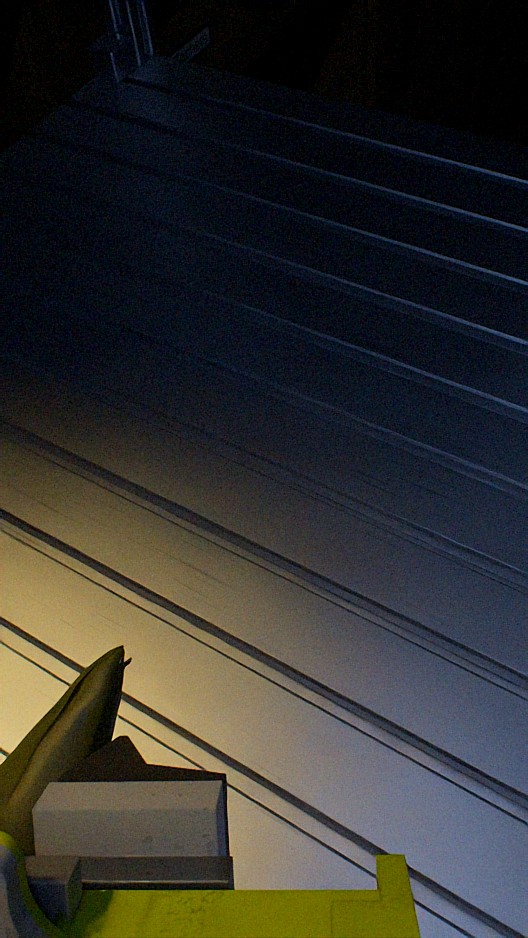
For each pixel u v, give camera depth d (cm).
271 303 52.0
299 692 38.3
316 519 42.3
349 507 43.8
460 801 33.8
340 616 39.1
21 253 56.9
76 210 59.3
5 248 57.4
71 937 14.1
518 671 36.8
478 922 32.3
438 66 149.6
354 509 43.6
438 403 46.2
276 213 58.4
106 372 49.6
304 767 35.1
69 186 61.1
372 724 37.1
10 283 56.0
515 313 49.7
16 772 22.0
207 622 39.5
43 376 49.9
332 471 44.0
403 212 56.2
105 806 16.3
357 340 49.5
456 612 38.7
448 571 40.0
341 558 40.9
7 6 90.2
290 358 49.1
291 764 35.2
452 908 32.6
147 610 41.4
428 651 37.7
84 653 39.0
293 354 49.3
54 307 55.2
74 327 52.2
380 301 52.2
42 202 60.2
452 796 34.0
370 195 57.5
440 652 38.9
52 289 54.5
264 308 51.8
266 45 99.6
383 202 57.0
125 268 56.0
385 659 37.6
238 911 14.6
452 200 56.5
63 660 39.4
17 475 45.6
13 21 91.4
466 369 47.5
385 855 15.8
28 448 48.2
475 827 33.2
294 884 32.5
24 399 48.9
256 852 33.3
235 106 65.9
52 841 16.3
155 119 65.4
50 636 39.7
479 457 43.8
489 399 46.3
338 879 32.5
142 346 50.7
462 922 32.3
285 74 136.8
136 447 46.1
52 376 51.5
